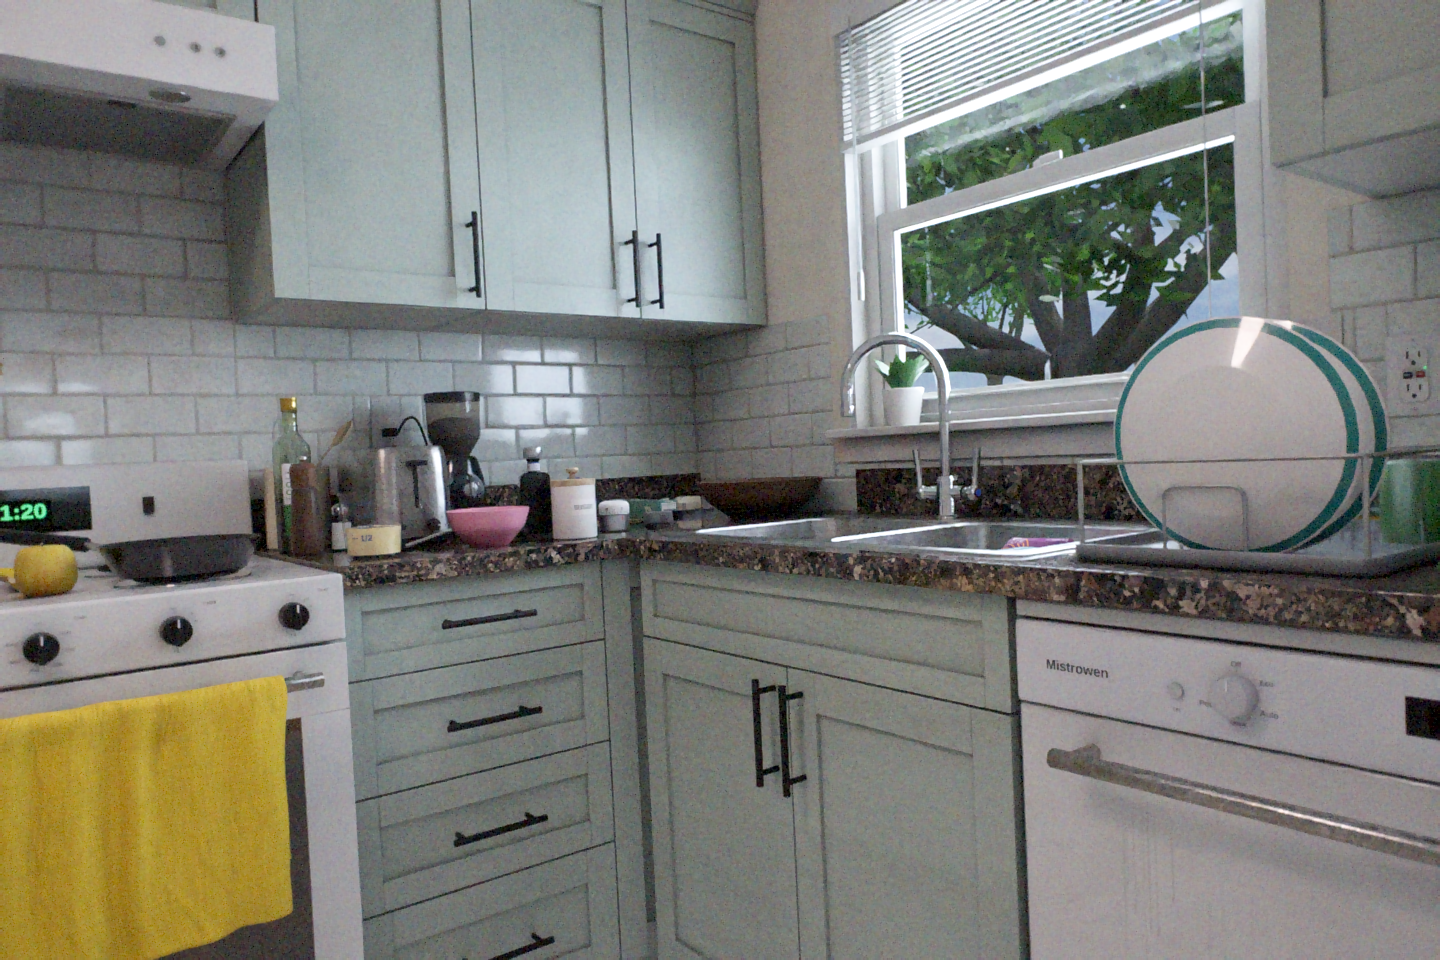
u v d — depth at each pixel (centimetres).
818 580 145.7
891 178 220.9
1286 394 100.9
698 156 231.7
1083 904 112.3
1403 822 86.3
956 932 129.0
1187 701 100.8
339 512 182.0
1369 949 89.0
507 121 202.3
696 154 231.4
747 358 250.8
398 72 188.6
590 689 181.5
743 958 166.6
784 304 238.6
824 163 225.0
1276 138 117.1
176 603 134.8
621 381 255.9
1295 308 147.2
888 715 135.6
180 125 169.7
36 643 123.4
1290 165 118.1
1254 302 157.2
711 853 172.4
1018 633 116.8
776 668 154.2
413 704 162.2
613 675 184.7
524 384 239.2
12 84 149.3
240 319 196.0
